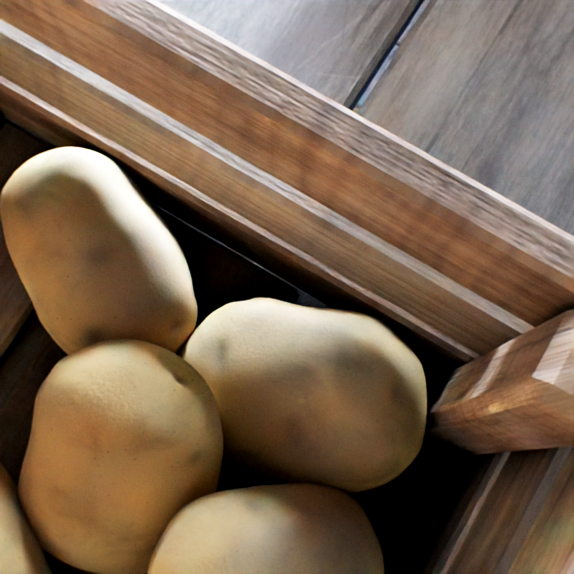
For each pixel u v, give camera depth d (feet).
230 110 0.754
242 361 1.043
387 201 0.745
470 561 0.912
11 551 0.966
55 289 1.010
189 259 1.220
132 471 0.928
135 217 1.075
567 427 0.716
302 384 1.020
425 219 0.735
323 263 1.040
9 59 0.987
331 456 1.023
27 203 1.040
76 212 1.028
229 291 1.213
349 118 0.719
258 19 1.335
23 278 1.054
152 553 1.013
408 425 1.038
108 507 0.956
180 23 0.731
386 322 1.132
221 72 0.723
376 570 1.021
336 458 1.023
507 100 1.324
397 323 1.106
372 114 1.311
